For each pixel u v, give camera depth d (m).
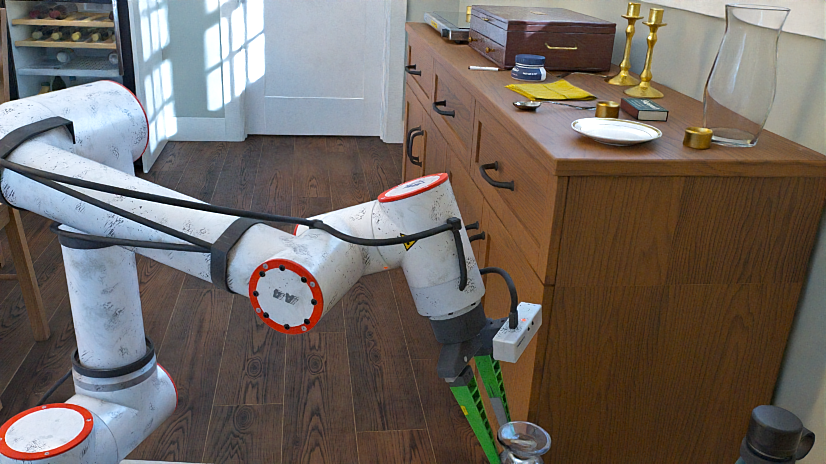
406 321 2.405
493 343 0.762
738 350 1.330
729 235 1.237
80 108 0.897
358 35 4.317
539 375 1.297
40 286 2.512
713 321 1.299
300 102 4.408
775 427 0.680
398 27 4.200
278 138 4.426
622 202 1.187
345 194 3.540
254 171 3.806
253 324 2.340
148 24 3.747
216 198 3.403
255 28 4.215
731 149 1.235
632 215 1.198
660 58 1.840
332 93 4.424
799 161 1.192
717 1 1.554
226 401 1.954
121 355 1.038
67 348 2.158
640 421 1.361
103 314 1.007
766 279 1.280
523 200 1.369
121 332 1.028
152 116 3.830
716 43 1.590
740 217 1.227
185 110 4.232
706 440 1.400
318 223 0.775
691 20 1.692
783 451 0.682
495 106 1.484
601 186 1.171
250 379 2.055
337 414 1.925
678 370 1.329
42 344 2.172
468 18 2.546
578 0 2.387
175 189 3.491
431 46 2.231
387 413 1.939
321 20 4.258
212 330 2.293
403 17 4.183
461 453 1.803
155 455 1.743
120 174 0.787
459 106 1.929
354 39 4.323
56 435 0.957
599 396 1.327
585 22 1.853
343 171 3.878
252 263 0.725
